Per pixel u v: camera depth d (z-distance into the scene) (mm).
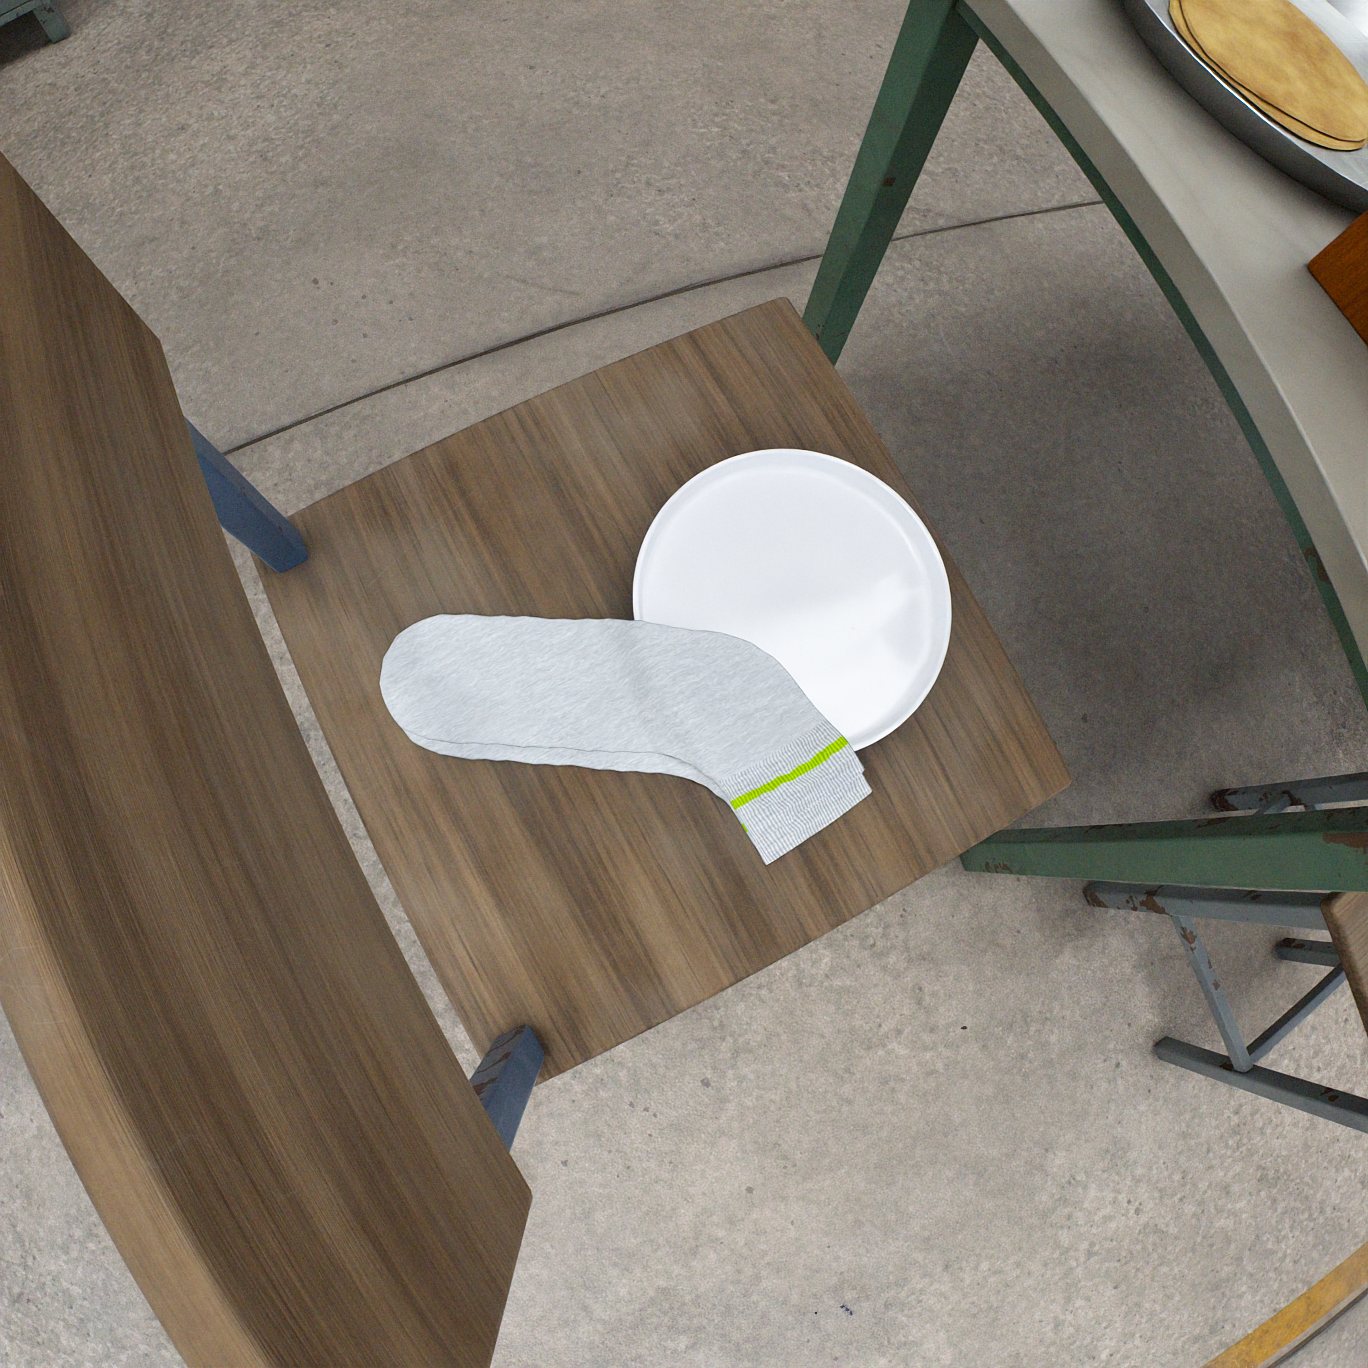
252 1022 161
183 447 300
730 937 513
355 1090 191
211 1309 101
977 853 930
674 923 513
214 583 273
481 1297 186
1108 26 349
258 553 496
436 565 543
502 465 557
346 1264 140
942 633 535
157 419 279
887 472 572
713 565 545
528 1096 404
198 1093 129
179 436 300
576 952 506
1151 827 617
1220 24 348
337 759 518
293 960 198
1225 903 710
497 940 505
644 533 554
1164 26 318
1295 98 341
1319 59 352
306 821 259
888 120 543
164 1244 102
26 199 211
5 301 177
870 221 645
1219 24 347
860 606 546
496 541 547
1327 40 358
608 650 531
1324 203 338
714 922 514
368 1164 175
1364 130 343
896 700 537
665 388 573
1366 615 308
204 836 183
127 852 146
